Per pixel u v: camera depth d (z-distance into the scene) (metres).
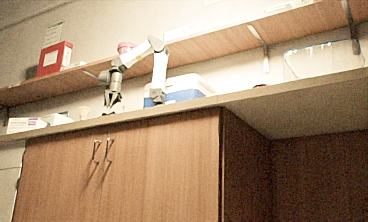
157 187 1.604
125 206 1.658
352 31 1.983
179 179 1.561
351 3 1.831
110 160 1.777
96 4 3.206
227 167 1.526
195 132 1.593
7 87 2.979
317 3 1.841
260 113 1.646
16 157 2.155
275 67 2.162
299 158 1.907
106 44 2.979
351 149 1.795
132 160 1.719
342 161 1.799
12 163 2.157
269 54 2.208
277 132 1.888
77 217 1.780
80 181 1.843
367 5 1.841
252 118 1.710
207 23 2.520
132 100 2.650
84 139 1.919
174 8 2.720
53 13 3.498
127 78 2.716
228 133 1.581
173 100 2.016
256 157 1.817
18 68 3.510
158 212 1.563
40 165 2.029
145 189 1.632
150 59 2.436
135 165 1.701
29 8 3.648
